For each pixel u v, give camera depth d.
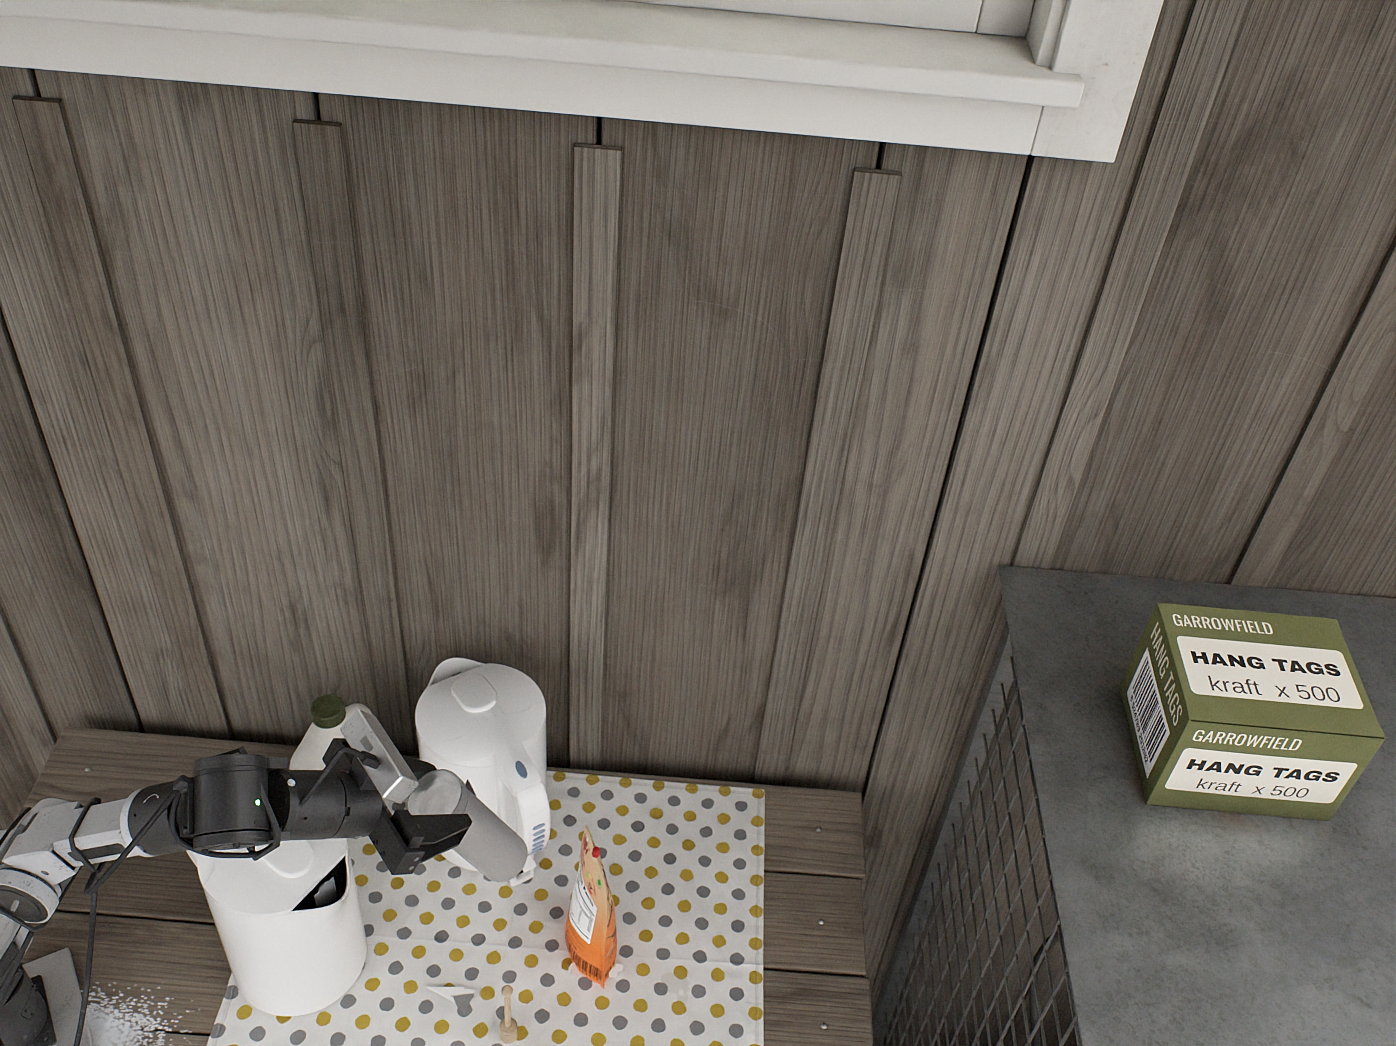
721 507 1.460
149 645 1.665
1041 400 1.341
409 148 1.184
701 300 1.279
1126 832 1.224
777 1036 1.491
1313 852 1.222
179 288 1.297
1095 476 1.405
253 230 1.249
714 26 1.108
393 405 1.384
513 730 1.485
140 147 1.195
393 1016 1.475
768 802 1.730
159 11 1.071
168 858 1.603
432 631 1.621
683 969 1.543
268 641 1.648
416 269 1.270
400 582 1.565
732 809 1.717
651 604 1.571
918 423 1.368
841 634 1.591
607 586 1.553
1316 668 1.220
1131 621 1.433
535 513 1.480
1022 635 1.405
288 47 1.105
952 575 1.515
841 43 1.101
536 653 1.640
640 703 1.696
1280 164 1.155
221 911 1.331
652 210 1.215
